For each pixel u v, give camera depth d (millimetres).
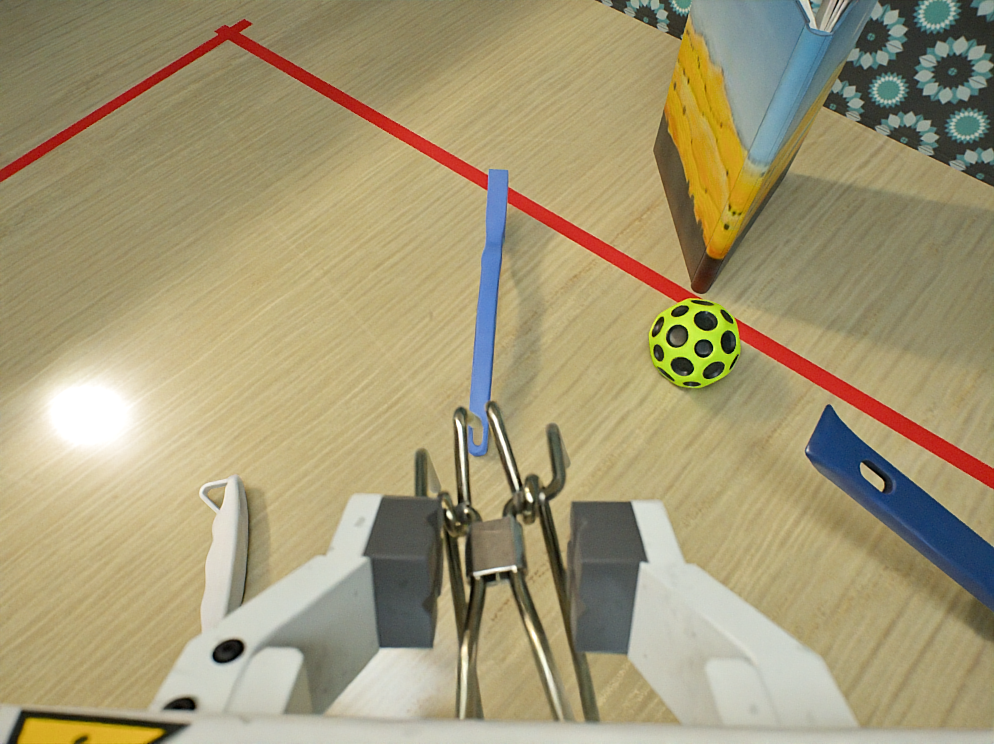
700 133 448
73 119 589
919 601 381
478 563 97
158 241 518
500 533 101
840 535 401
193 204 537
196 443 433
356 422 440
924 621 376
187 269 504
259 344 471
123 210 535
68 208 536
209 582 370
